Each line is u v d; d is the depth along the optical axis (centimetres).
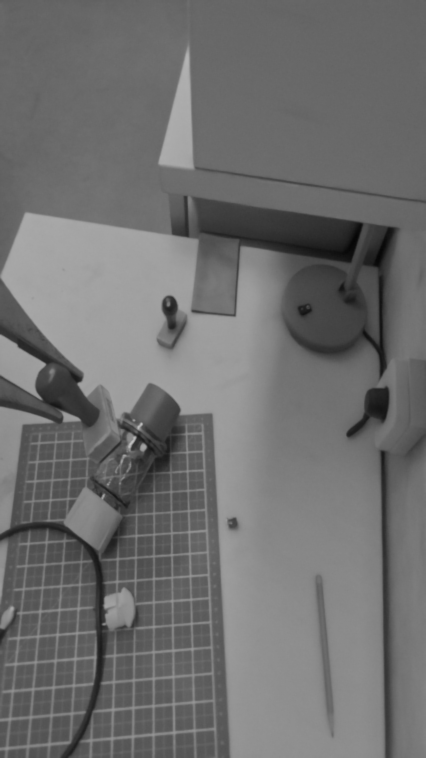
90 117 213.7
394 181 24.6
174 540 65.9
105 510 61.0
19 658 59.6
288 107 22.4
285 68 21.0
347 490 69.6
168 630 61.3
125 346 78.6
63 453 70.6
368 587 64.3
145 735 56.6
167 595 63.0
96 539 60.5
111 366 77.0
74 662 59.6
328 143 23.5
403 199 25.5
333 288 81.5
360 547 66.4
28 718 57.1
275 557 65.6
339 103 21.9
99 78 224.9
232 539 66.4
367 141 23.1
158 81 225.1
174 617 61.9
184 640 60.9
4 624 60.1
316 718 58.0
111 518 61.6
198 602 62.7
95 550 65.1
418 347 64.5
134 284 83.7
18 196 193.4
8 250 182.0
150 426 64.7
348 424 73.9
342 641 61.5
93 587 63.2
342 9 18.9
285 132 23.4
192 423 73.0
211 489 68.9
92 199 193.7
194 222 99.2
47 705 57.6
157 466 70.1
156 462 70.4
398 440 61.2
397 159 23.6
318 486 69.8
